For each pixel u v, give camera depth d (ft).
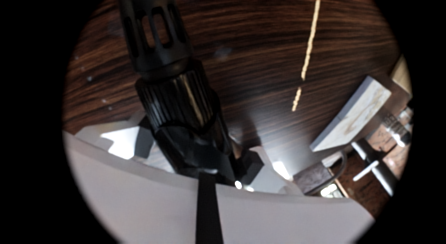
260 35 0.391
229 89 0.485
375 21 0.469
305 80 0.576
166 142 0.175
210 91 0.201
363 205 14.466
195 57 0.376
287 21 0.384
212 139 0.197
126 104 0.390
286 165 1.227
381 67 0.735
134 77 0.350
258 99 0.561
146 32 0.292
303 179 2.484
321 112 0.806
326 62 0.546
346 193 16.051
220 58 0.402
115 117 0.402
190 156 0.189
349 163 18.892
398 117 11.005
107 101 0.359
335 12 0.400
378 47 0.593
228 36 0.366
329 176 2.366
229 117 0.576
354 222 0.171
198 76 0.170
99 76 0.307
